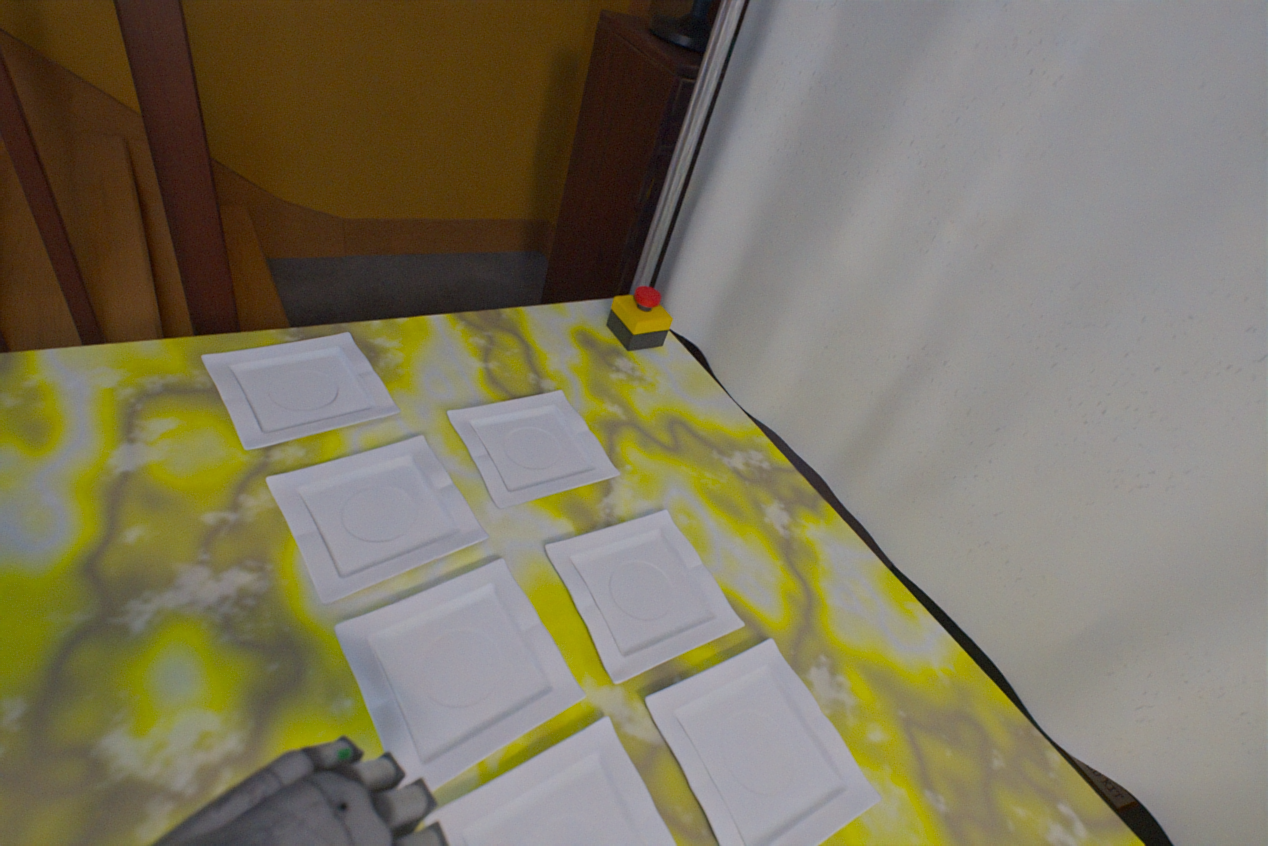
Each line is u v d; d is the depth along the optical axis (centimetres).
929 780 57.9
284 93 185.0
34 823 40.3
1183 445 52.6
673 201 93.8
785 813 51.6
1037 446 61.3
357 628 52.3
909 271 68.9
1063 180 56.5
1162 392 52.9
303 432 65.3
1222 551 52.2
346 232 219.4
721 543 71.6
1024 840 56.5
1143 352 53.4
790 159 79.1
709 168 89.0
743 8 178.9
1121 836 59.4
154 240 173.8
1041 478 61.7
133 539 54.4
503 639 55.6
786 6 73.9
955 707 64.3
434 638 54.1
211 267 114.3
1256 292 47.5
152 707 46.1
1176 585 55.0
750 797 51.7
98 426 61.3
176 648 49.2
